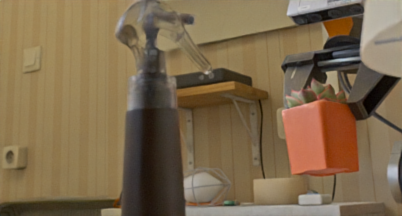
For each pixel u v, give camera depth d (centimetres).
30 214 166.0
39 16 182.6
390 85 58.6
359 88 57.2
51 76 174.0
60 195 162.1
